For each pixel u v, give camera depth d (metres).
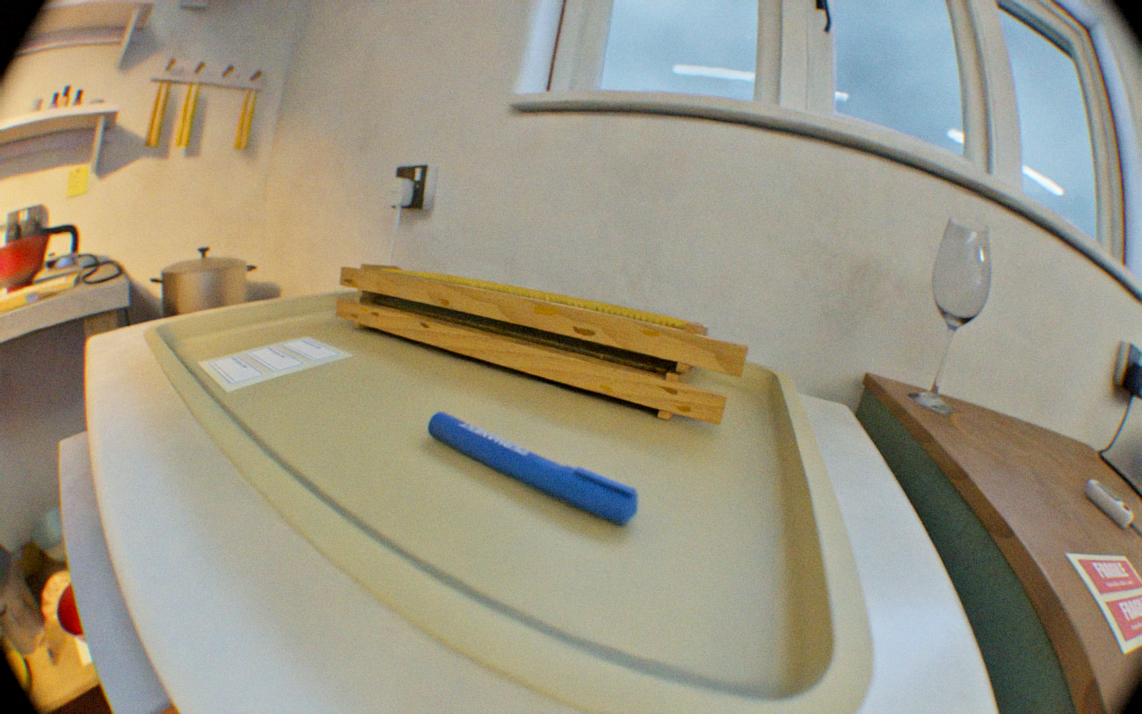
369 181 0.781
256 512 0.133
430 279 0.386
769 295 0.539
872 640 0.081
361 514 0.149
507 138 0.637
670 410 0.294
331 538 0.102
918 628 0.108
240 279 0.776
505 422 0.260
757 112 0.459
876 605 0.127
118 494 0.095
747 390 0.402
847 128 0.414
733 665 0.103
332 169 0.827
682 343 0.282
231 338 0.317
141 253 0.622
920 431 0.292
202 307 0.671
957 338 0.427
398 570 0.098
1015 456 0.230
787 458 0.233
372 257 0.818
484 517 0.166
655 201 0.572
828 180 0.467
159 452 0.137
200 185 0.750
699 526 0.179
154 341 0.204
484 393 0.300
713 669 0.102
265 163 0.944
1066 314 0.310
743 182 0.517
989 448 0.246
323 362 0.302
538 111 0.621
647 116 0.545
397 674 0.089
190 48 0.497
